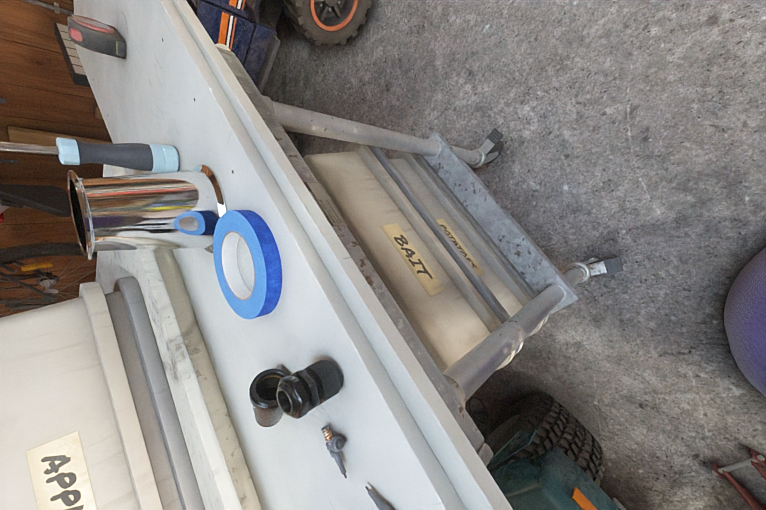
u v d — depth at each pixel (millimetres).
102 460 433
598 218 995
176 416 486
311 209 316
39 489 392
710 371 881
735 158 790
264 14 1449
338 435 304
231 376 462
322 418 318
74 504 404
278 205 318
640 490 1035
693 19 800
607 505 654
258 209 337
